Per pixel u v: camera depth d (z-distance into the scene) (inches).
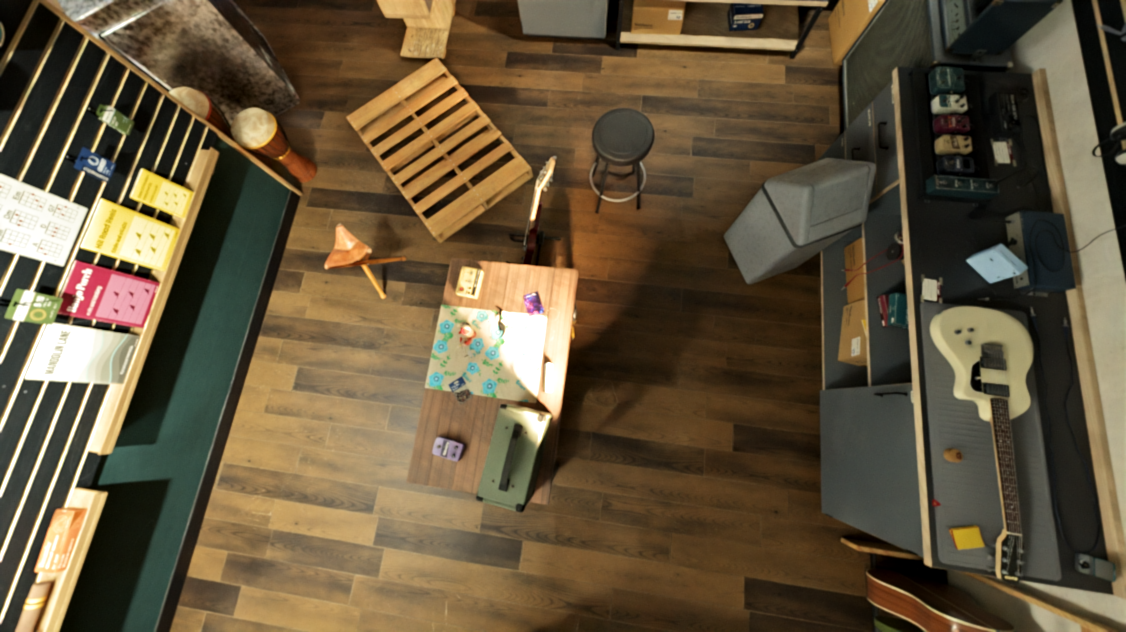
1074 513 56.36
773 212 78.28
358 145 115.70
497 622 85.55
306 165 111.14
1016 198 67.33
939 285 64.83
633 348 97.12
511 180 104.94
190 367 87.81
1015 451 58.49
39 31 59.25
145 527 82.24
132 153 72.32
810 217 71.02
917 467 61.09
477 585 87.43
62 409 66.60
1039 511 56.56
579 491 90.49
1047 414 59.35
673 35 113.73
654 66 115.39
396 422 96.70
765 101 110.41
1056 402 59.77
